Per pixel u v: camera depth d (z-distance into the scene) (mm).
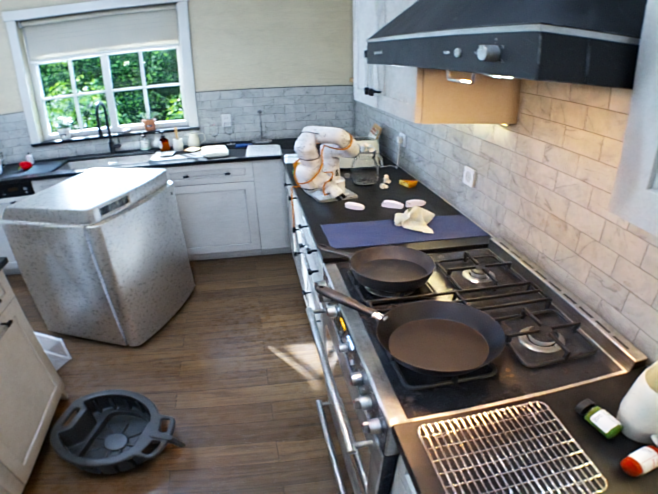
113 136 3144
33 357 1611
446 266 1411
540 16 449
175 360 2184
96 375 2041
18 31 2624
